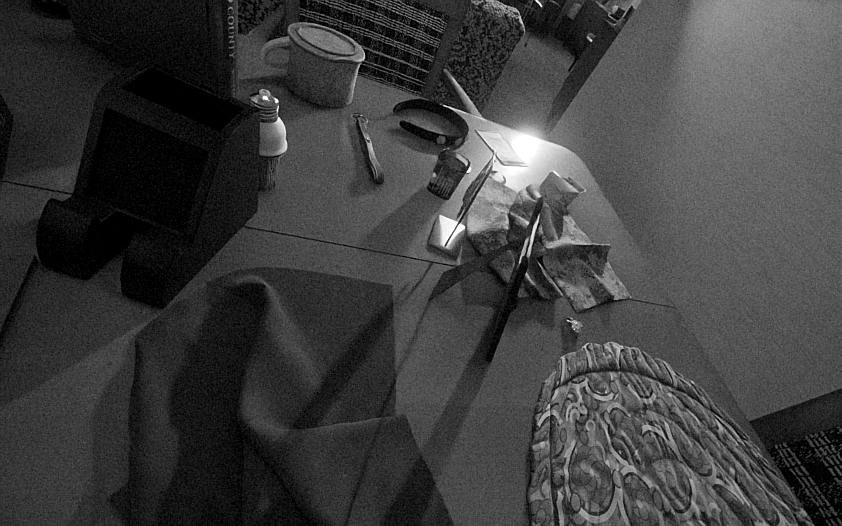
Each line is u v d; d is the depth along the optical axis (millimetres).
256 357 264
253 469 219
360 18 994
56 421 220
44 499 198
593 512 304
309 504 219
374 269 393
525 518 285
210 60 397
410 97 721
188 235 283
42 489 200
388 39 1040
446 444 300
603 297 509
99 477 211
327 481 233
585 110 2444
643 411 401
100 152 271
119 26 419
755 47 1467
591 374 406
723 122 1525
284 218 393
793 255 1203
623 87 2143
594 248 561
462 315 398
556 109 3031
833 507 486
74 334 252
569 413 360
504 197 596
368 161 517
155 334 268
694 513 340
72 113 378
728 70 1554
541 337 421
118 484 213
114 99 261
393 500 250
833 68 1210
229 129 276
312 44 516
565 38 6750
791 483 522
